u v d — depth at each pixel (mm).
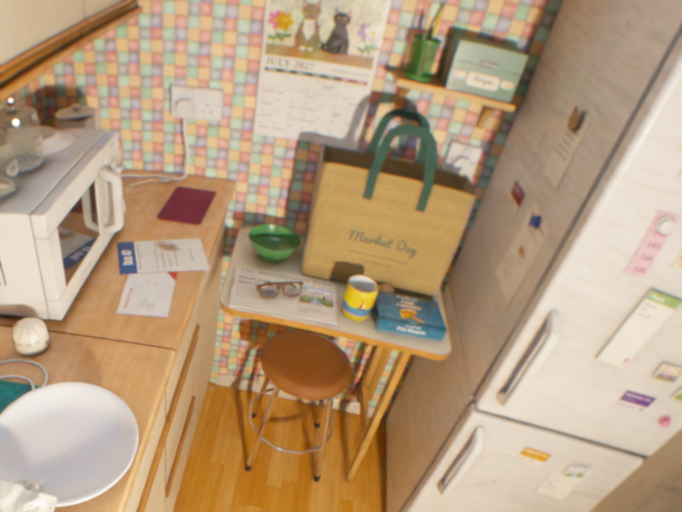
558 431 1149
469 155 1155
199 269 1168
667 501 1646
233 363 2089
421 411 1597
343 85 1131
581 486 1246
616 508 1614
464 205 1094
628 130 620
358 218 1211
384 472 1952
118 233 1267
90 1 842
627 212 690
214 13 1069
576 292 841
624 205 684
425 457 1490
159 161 1458
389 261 1279
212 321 1755
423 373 1629
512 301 1016
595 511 1663
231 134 1334
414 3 931
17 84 695
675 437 1287
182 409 1448
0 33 622
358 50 1049
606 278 795
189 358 1315
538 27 881
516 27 898
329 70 1110
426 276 1279
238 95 1234
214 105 1250
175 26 1116
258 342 1966
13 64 669
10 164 839
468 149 1138
